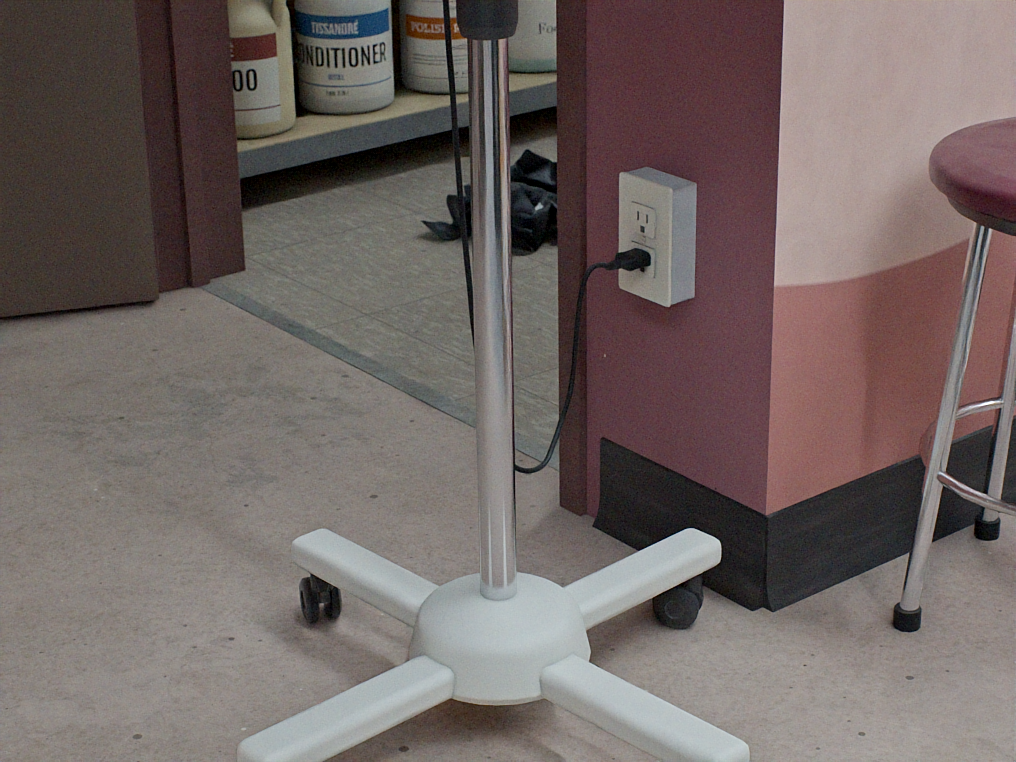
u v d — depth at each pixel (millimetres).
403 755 1837
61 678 1965
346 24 3291
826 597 2085
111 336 2761
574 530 2227
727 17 1897
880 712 1889
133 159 2774
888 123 1971
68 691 1944
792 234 1933
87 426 2496
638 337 2115
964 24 1996
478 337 1731
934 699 1908
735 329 1996
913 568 2000
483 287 1709
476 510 2274
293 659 1991
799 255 1948
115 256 2816
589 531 2225
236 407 2540
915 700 1906
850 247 1990
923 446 2013
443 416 2506
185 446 2439
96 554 2194
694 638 2015
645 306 2094
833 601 2077
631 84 2025
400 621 2054
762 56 1875
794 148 1901
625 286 2054
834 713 1888
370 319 2800
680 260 2004
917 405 2127
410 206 3239
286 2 3438
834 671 1955
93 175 2767
